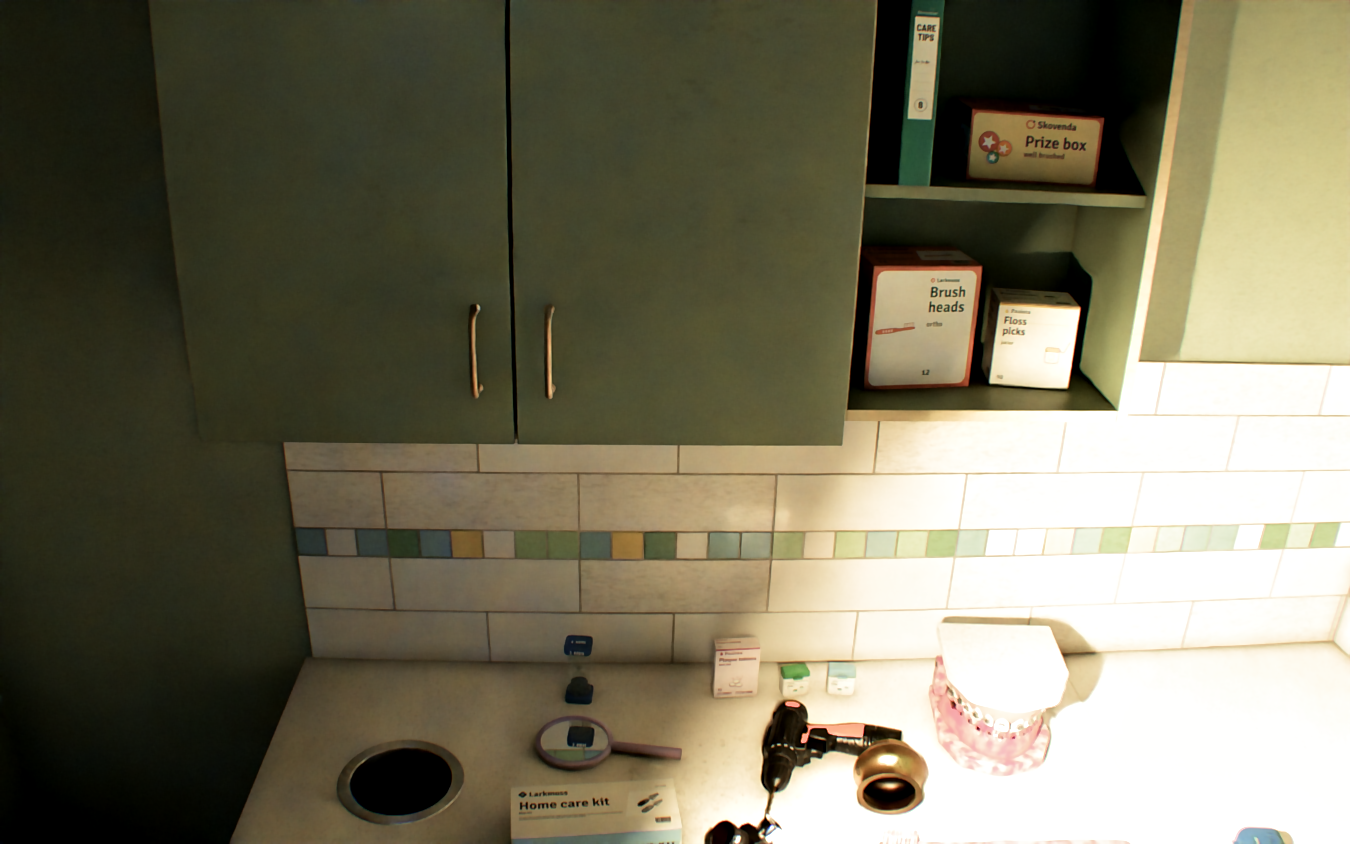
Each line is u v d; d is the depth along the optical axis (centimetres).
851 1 113.2
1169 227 157.1
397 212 119.9
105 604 174.5
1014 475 170.8
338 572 172.7
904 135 128.4
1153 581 179.8
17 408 160.7
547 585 174.9
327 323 124.4
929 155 129.4
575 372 127.9
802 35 114.4
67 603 174.3
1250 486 173.7
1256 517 176.0
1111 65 141.4
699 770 157.2
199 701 182.6
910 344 144.4
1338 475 173.7
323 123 115.8
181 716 183.7
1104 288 145.6
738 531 172.7
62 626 176.0
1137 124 134.4
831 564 175.5
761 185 120.5
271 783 150.4
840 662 182.6
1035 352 146.2
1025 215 154.7
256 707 183.3
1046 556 176.8
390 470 166.3
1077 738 163.7
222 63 112.8
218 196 118.2
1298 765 156.4
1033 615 181.1
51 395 160.1
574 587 175.2
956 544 175.3
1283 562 179.8
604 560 173.5
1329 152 153.4
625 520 171.0
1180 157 153.1
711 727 166.4
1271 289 161.4
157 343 157.8
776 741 156.5
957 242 155.9
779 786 150.0
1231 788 152.2
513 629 177.8
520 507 169.4
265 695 182.4
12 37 139.9
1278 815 146.6
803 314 126.3
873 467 169.4
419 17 112.1
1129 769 156.8
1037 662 158.7
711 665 181.4
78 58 141.5
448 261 122.3
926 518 173.0
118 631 176.6
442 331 125.4
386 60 113.6
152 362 158.8
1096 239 148.0
